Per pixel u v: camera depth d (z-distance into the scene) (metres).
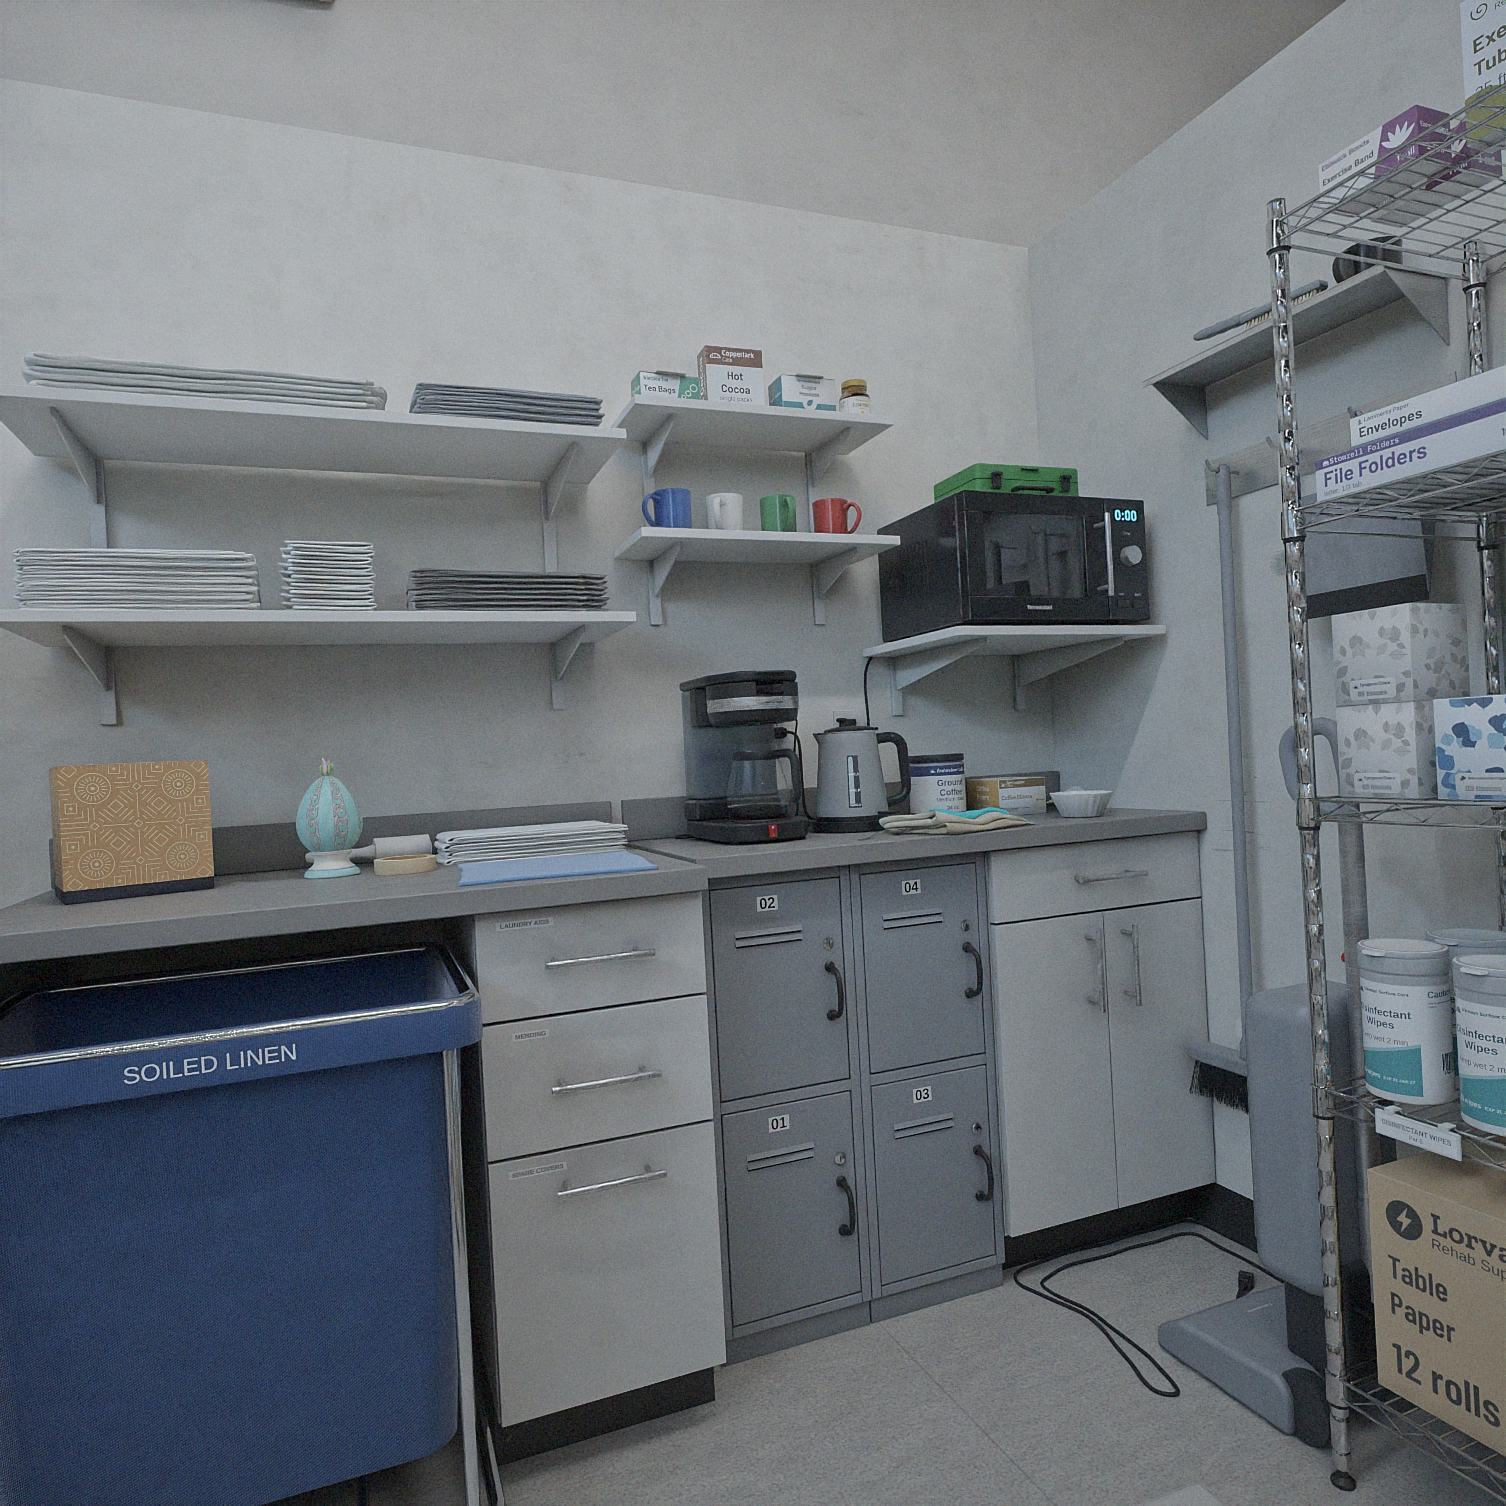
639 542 2.034
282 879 1.756
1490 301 1.594
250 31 1.957
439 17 2.090
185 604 1.666
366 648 2.015
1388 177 1.278
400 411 2.047
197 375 1.683
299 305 1.981
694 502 2.277
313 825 1.721
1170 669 2.248
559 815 2.131
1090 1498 1.441
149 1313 1.156
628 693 2.212
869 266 2.455
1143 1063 2.125
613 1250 1.568
